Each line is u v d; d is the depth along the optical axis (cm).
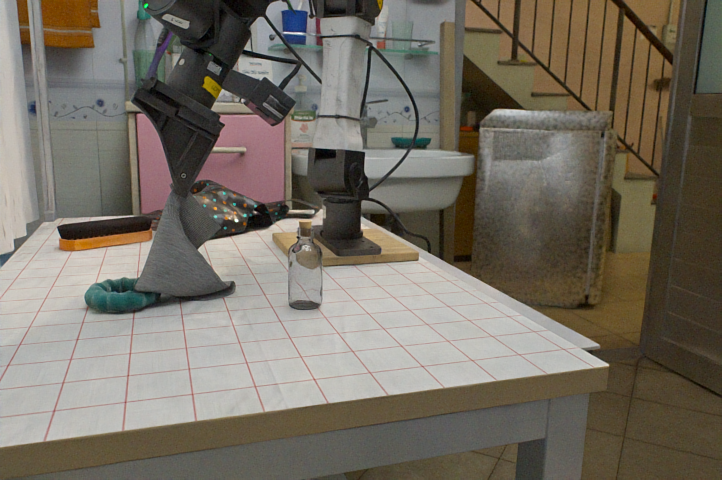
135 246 99.9
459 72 198.7
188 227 72.8
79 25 155.1
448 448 53.8
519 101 383.9
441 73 194.0
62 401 47.5
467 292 78.2
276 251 98.4
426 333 63.6
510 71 377.9
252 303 72.1
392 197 156.6
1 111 99.5
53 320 65.2
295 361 55.9
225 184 140.5
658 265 236.9
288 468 49.2
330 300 73.8
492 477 164.1
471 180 384.3
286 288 78.4
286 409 47.2
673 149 227.6
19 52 114.7
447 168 157.6
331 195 96.8
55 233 108.7
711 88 212.5
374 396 49.4
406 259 93.3
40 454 42.0
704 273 218.0
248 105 73.1
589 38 488.5
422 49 185.2
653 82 515.1
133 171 135.1
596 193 294.2
